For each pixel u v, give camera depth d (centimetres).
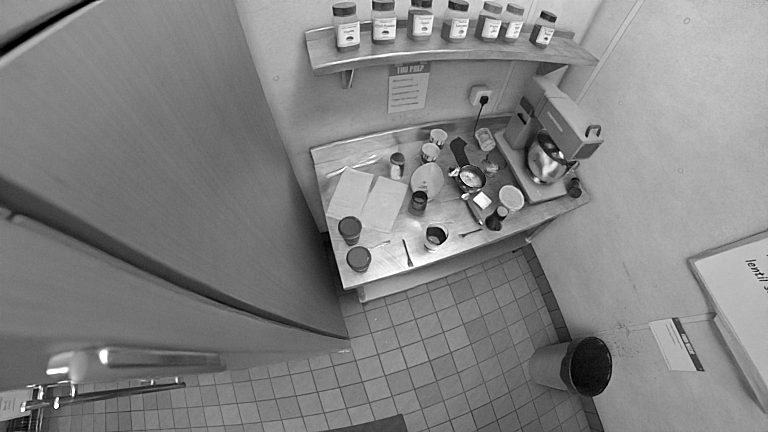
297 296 61.2
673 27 48.9
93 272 9.4
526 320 167.2
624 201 92.8
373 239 101.6
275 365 153.1
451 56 66.5
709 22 39.3
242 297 30.3
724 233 50.3
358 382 150.3
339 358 157.8
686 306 65.4
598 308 118.3
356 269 84.9
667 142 65.0
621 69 74.0
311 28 64.8
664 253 74.6
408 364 156.2
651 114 68.3
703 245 57.8
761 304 40.0
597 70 85.7
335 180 114.5
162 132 18.9
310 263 97.9
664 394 72.9
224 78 38.8
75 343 7.6
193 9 25.7
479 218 103.0
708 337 56.3
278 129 96.4
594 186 110.4
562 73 105.6
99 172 10.9
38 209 7.4
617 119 85.0
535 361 143.6
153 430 117.7
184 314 17.3
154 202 16.7
